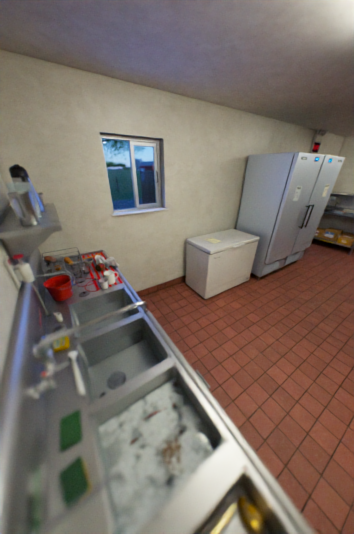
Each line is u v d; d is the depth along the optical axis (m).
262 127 2.784
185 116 2.093
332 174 2.942
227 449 0.641
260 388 1.670
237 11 0.923
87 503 0.535
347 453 1.293
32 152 1.533
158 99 1.875
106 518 0.512
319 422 1.450
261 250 3.021
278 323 2.383
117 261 2.383
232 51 1.235
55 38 1.132
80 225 1.965
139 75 1.568
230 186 2.928
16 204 0.945
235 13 0.935
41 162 1.589
